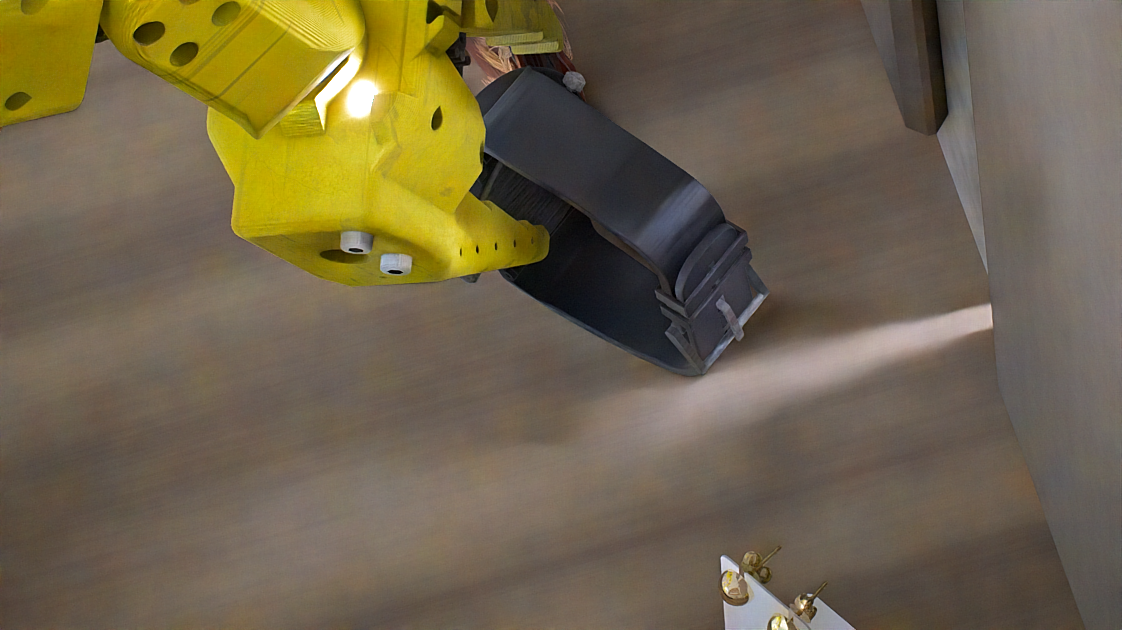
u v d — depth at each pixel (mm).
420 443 622
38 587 620
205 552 617
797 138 647
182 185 670
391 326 639
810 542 594
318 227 503
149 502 626
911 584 585
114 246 664
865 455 602
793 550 593
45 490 632
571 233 635
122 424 638
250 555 615
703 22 669
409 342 636
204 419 635
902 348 614
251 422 632
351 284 538
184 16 442
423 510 613
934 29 572
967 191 611
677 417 615
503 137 572
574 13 677
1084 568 509
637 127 656
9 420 644
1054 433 493
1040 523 587
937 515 592
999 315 527
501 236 561
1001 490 592
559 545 603
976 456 597
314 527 616
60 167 679
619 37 671
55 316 656
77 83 440
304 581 609
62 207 673
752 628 551
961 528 589
